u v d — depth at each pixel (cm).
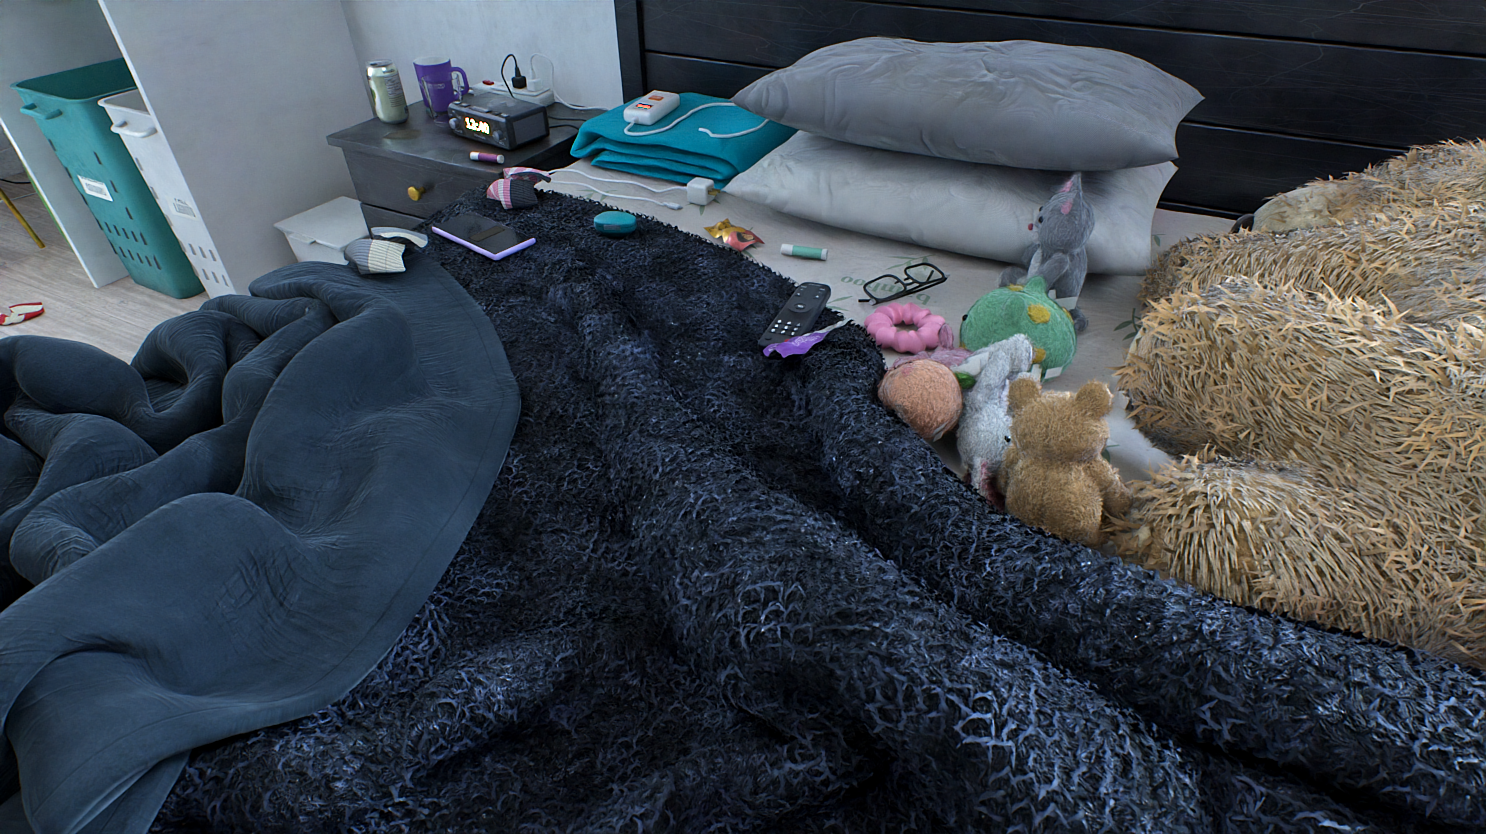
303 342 79.1
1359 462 58.8
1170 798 40.1
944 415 71.3
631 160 139.6
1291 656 44.9
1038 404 63.4
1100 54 111.5
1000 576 53.8
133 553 52.8
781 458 78.6
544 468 78.0
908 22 139.0
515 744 55.3
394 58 206.9
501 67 179.9
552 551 69.2
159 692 47.5
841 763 49.1
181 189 196.5
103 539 60.6
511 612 64.3
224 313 87.8
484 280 107.4
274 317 83.8
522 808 51.9
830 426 71.1
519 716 54.0
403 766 49.1
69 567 50.3
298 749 48.1
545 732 56.0
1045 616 51.2
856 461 66.0
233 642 55.2
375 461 67.5
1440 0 107.3
